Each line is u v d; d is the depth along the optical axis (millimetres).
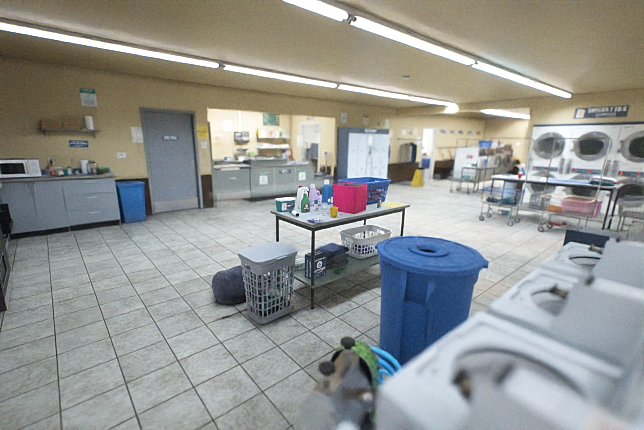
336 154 9551
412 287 1955
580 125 7391
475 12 2767
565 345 1167
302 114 8461
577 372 997
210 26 3216
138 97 5974
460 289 1922
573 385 988
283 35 3435
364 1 2565
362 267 3416
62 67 5232
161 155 6481
